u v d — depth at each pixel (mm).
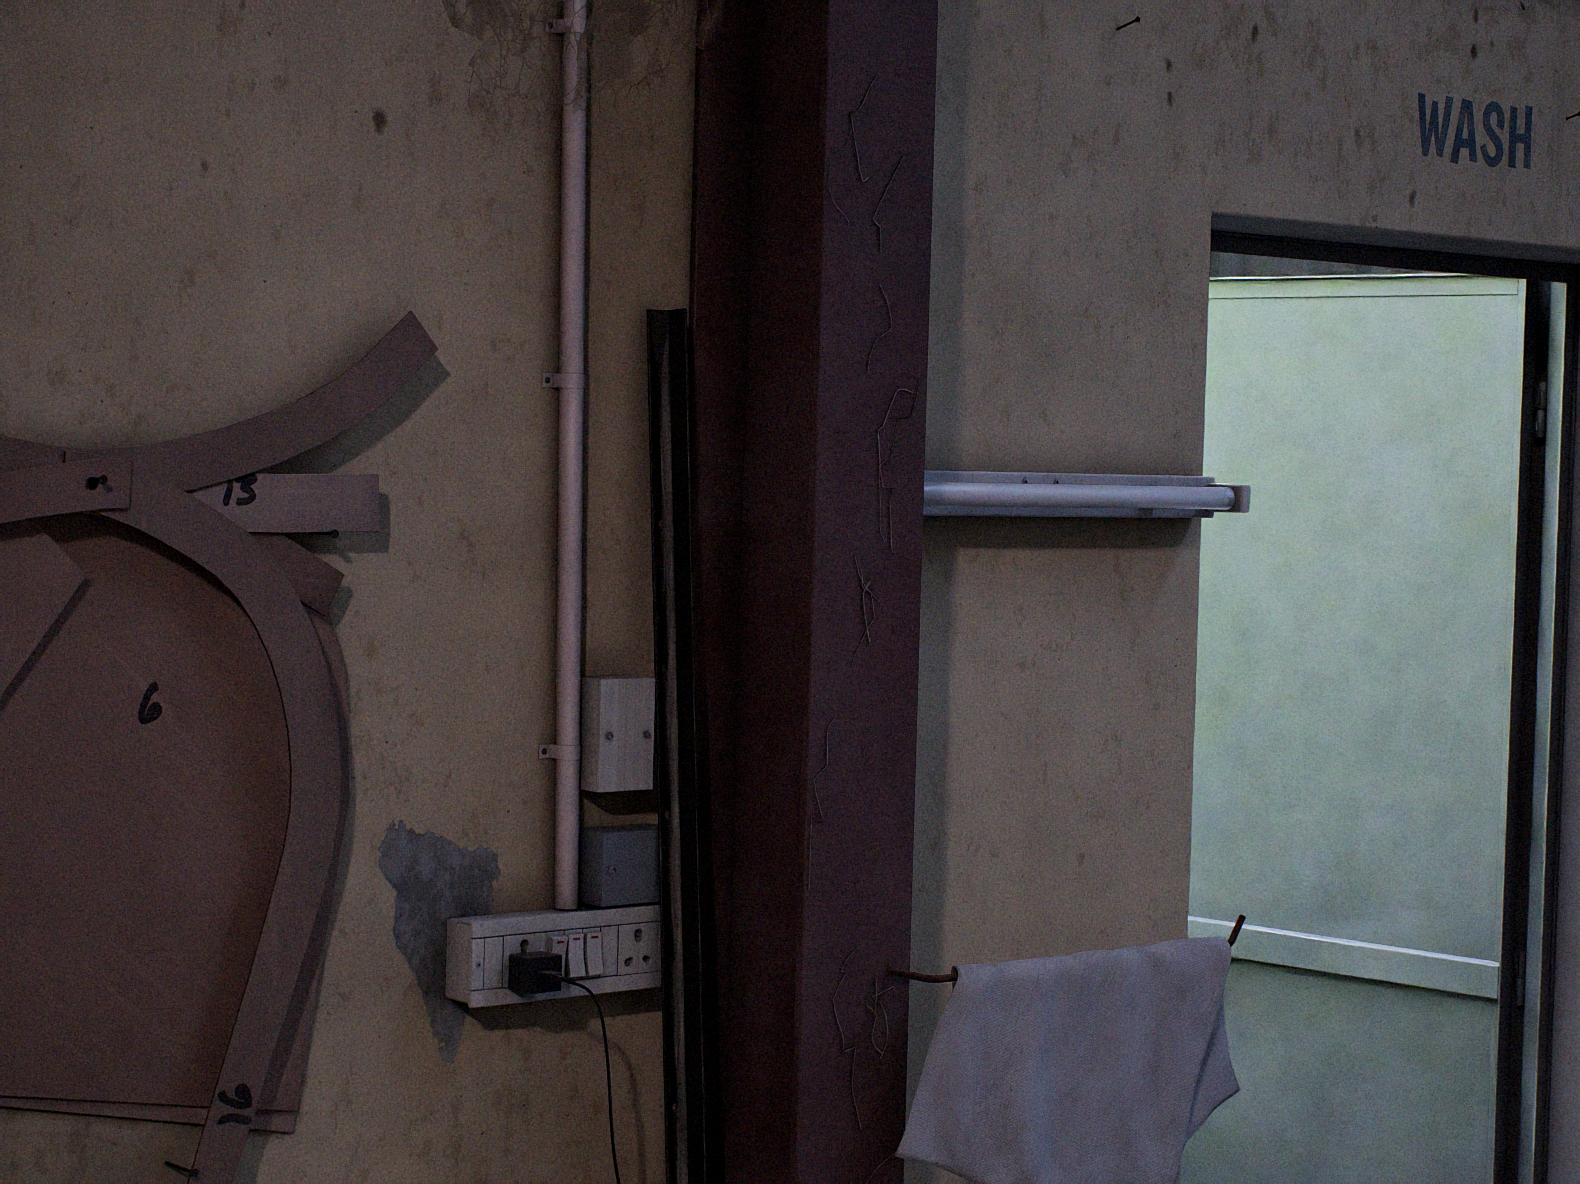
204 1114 3083
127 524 2957
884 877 3361
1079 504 3704
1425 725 4927
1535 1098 4782
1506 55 4308
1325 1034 5059
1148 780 3923
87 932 2987
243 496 3045
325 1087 3177
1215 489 3855
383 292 3176
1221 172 3956
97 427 2981
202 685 3053
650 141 3382
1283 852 5110
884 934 3365
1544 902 4770
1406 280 4939
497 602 3283
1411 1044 4950
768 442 3437
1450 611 4895
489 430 3266
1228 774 5182
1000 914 3771
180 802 3044
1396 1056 4969
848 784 3322
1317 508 5059
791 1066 3415
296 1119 3157
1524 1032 4823
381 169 3168
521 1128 3335
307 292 3120
